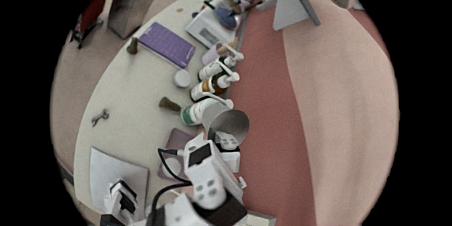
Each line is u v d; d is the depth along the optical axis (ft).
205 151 0.398
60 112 1.184
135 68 1.036
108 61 2.678
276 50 1.161
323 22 0.800
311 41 0.865
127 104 0.961
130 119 0.967
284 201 0.562
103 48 2.475
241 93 1.263
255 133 0.941
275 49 1.179
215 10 1.335
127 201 0.460
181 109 1.344
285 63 1.007
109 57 2.692
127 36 3.051
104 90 0.801
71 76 1.556
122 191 0.510
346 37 0.571
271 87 1.018
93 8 0.923
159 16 1.234
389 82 0.209
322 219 0.343
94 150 0.638
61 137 1.131
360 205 0.198
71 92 1.624
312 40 0.860
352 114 0.468
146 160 1.005
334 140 0.514
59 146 0.956
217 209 0.248
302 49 0.917
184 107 1.372
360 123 0.410
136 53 1.037
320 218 0.356
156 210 0.251
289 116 0.796
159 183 1.034
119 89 0.913
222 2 1.596
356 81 0.481
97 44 2.255
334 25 0.685
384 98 0.266
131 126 0.965
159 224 0.186
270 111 0.928
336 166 0.446
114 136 0.835
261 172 0.762
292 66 0.938
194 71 1.525
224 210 0.251
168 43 1.267
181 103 1.354
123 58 0.942
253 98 1.115
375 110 0.330
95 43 2.178
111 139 0.809
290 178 0.612
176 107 1.205
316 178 0.503
